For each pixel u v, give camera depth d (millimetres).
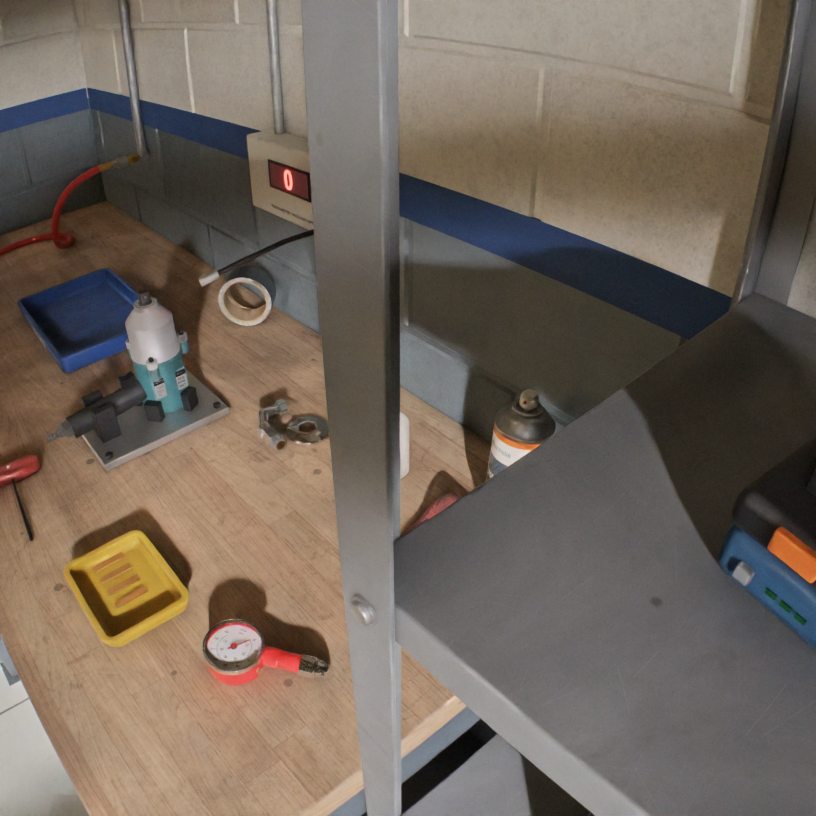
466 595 298
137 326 887
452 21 685
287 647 670
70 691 613
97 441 920
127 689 621
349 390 240
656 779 222
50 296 1282
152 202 1549
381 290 202
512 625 284
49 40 1491
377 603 297
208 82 1131
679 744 233
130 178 1608
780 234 508
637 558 312
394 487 308
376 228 192
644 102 563
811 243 498
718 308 594
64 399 1024
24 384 1060
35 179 1648
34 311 1261
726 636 273
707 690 252
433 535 327
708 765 224
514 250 763
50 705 598
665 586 298
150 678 633
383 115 171
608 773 226
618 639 275
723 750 229
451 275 863
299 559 768
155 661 650
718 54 489
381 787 429
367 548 282
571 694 255
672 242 605
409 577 306
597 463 369
